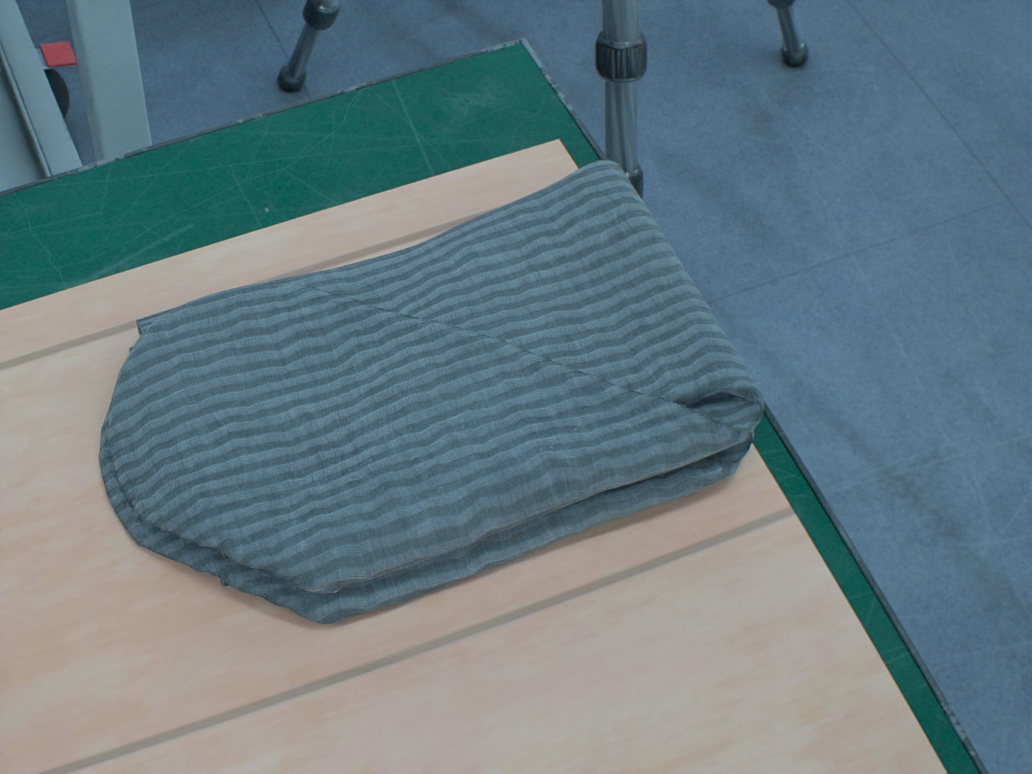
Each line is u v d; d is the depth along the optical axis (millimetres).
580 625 503
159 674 503
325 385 538
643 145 1719
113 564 526
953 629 1377
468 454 509
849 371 1540
